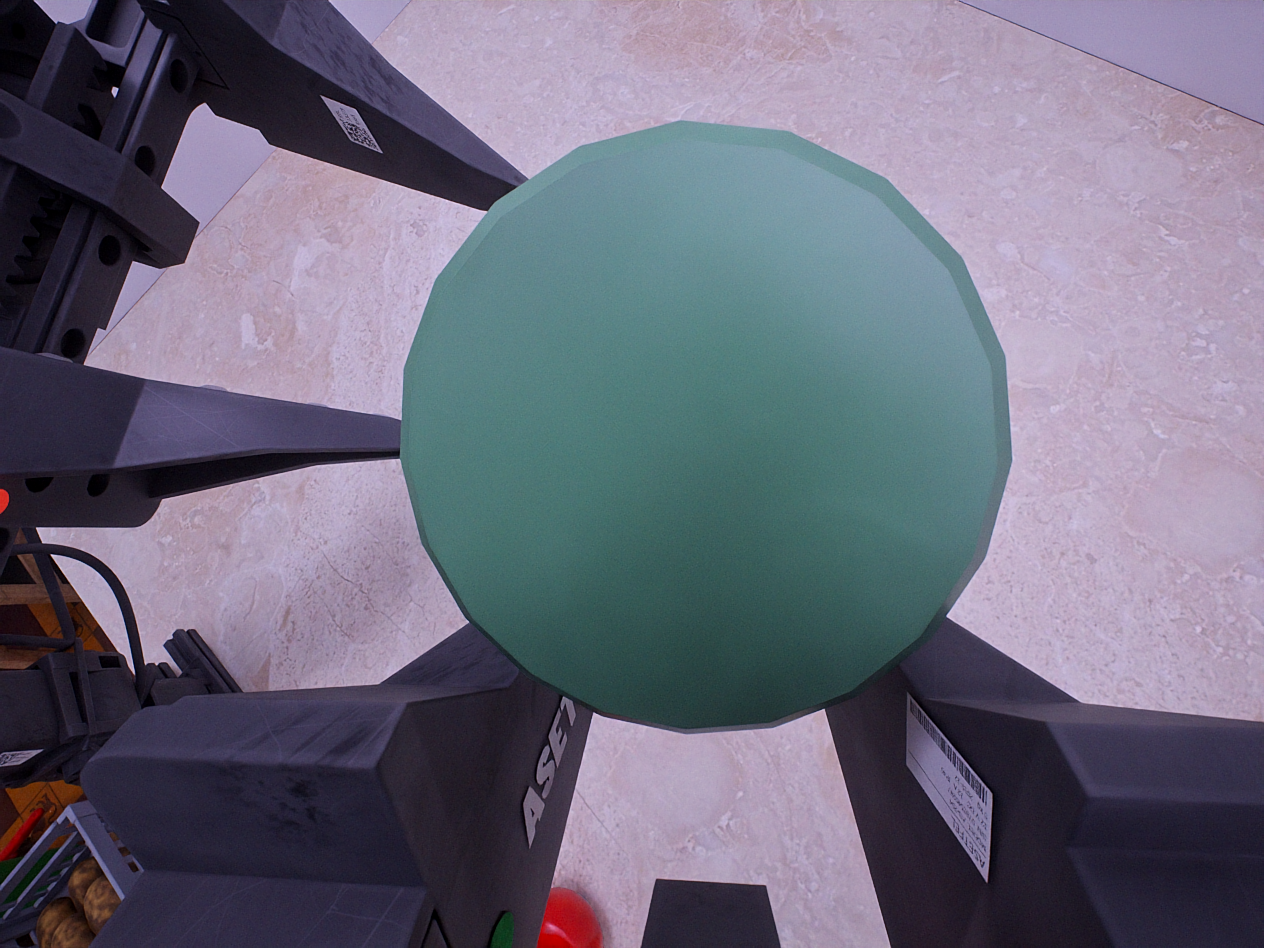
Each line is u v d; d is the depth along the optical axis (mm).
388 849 54
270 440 116
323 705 54
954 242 527
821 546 56
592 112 638
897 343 51
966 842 61
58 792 1527
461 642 83
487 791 70
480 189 138
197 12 118
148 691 475
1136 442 462
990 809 56
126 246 129
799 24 613
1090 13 519
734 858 447
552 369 56
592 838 469
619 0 667
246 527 598
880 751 82
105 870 942
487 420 58
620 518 58
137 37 125
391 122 127
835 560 56
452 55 696
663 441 56
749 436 54
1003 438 52
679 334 53
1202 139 507
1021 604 451
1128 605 437
